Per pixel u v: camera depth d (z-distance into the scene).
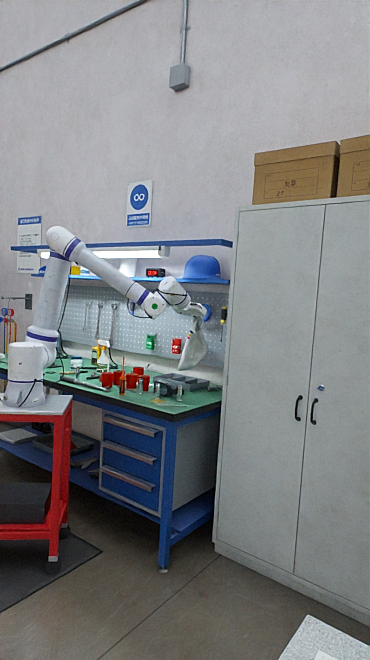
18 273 4.000
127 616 1.791
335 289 1.835
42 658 1.568
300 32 2.322
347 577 1.848
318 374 1.892
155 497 2.101
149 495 2.125
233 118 2.583
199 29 2.708
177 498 2.181
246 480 2.128
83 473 2.763
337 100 2.216
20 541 2.261
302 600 1.952
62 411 1.955
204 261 2.486
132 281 2.081
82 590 1.929
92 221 3.365
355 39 2.156
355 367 1.796
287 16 2.362
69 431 2.248
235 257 2.123
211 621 1.792
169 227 2.905
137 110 3.043
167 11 2.854
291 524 1.993
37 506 2.028
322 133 2.267
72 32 3.387
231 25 2.571
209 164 2.696
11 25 3.921
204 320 2.643
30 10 3.743
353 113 2.171
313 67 2.285
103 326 3.276
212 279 2.422
